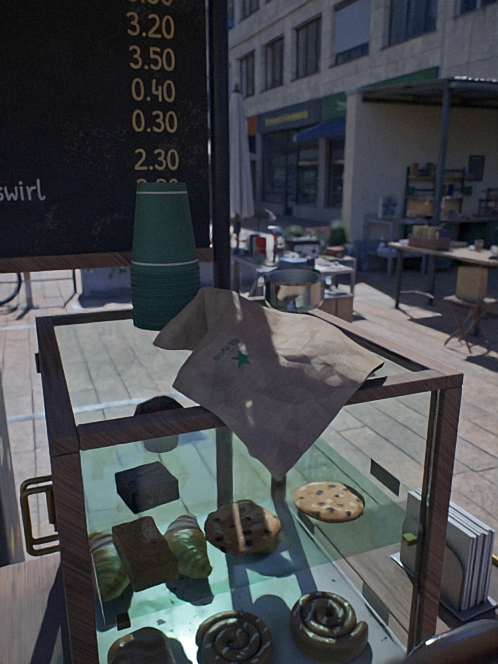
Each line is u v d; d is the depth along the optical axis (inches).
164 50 30.49
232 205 241.39
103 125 30.29
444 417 21.59
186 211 27.04
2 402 63.79
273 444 17.64
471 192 365.39
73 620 17.72
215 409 17.79
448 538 30.44
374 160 344.52
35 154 29.40
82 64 29.17
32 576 33.07
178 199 26.52
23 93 28.49
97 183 30.92
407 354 23.63
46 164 29.72
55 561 34.36
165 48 30.48
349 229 350.84
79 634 17.93
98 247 31.80
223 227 33.94
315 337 20.75
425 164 359.15
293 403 18.50
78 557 17.23
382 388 20.06
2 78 27.99
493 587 32.11
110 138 30.58
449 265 352.22
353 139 336.51
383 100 334.79
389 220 334.29
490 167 379.24
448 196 358.58
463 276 191.37
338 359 19.83
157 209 26.22
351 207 346.78
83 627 17.92
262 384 18.46
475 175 375.68
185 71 31.17
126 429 16.76
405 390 20.49
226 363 18.91
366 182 346.31
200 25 30.86
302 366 19.21
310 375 19.14
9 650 27.89
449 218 347.60
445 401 21.40
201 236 33.92
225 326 19.67
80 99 29.54
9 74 28.06
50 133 29.42
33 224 30.22
